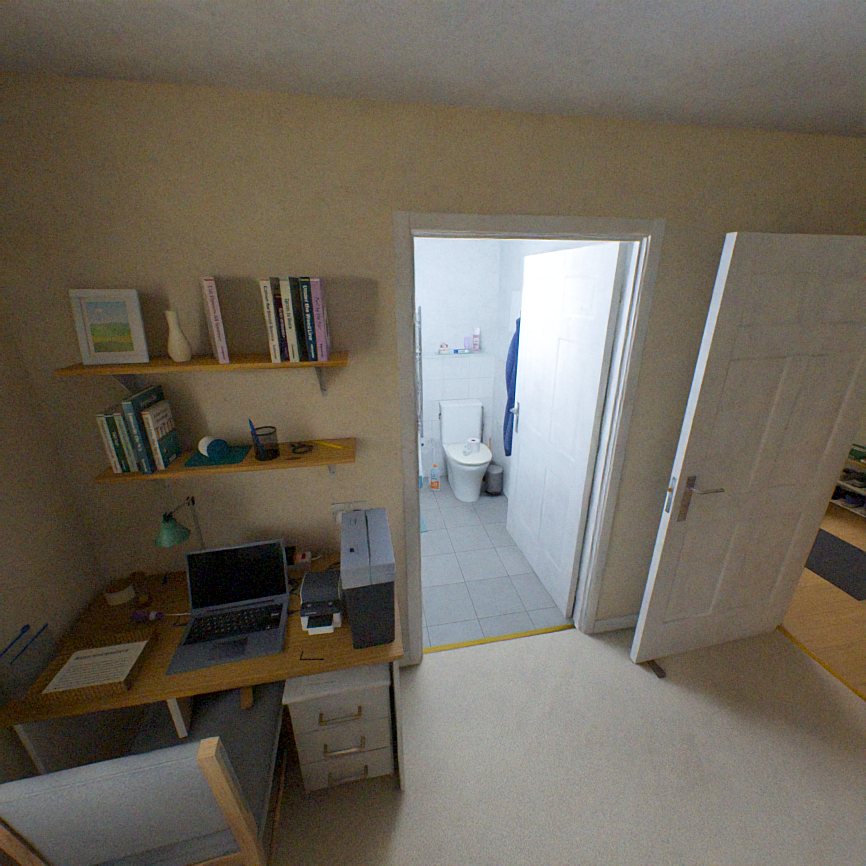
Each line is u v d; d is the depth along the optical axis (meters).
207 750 0.796
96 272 1.182
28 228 1.117
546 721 1.706
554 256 2.036
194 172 1.144
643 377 1.662
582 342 1.850
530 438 2.490
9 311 1.175
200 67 0.989
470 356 3.554
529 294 2.348
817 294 1.437
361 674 1.324
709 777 1.511
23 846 0.784
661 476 1.867
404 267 1.325
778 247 1.334
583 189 1.360
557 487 2.199
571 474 2.038
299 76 1.033
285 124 1.145
